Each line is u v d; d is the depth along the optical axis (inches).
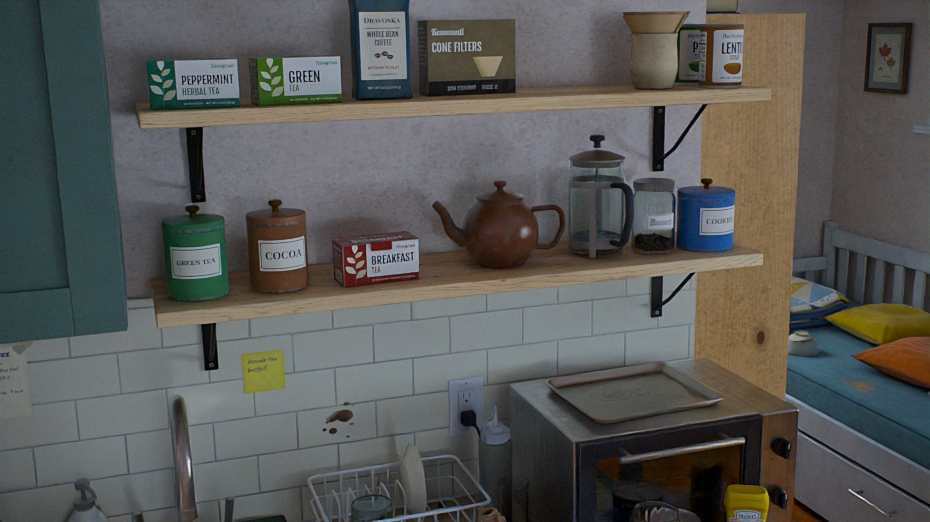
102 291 55.70
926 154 172.49
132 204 67.44
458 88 67.59
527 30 74.05
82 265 55.08
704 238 73.57
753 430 69.21
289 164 70.33
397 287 65.24
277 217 63.25
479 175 75.12
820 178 194.92
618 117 77.89
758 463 69.94
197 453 71.95
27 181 53.61
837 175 194.51
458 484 79.36
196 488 72.45
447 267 70.44
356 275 65.42
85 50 52.95
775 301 90.22
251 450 73.23
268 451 73.67
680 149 80.24
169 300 62.97
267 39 68.14
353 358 74.36
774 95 85.85
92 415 69.00
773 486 70.88
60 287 55.23
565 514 67.76
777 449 69.66
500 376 78.64
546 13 74.26
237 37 67.48
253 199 70.01
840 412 142.49
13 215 53.72
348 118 61.41
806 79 189.34
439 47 66.55
